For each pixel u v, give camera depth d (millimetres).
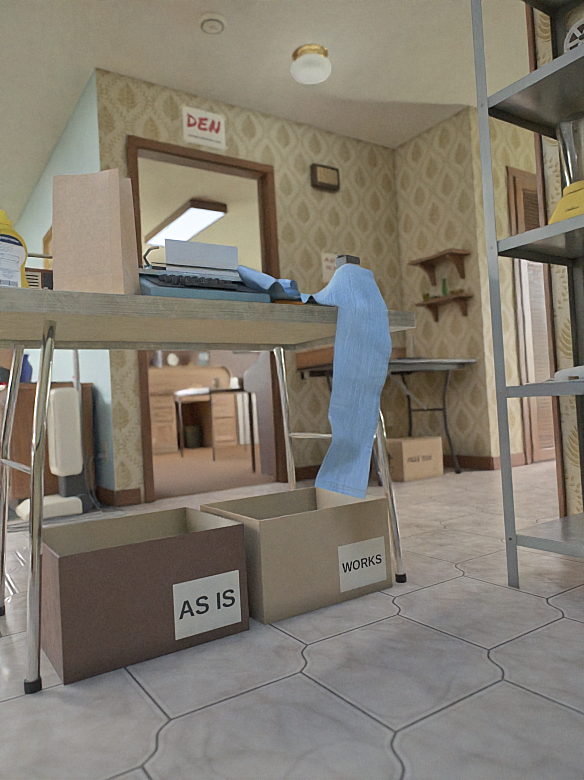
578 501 1756
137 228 3262
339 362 1439
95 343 1707
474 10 1525
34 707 1003
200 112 3532
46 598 1196
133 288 1222
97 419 3390
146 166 4512
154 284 1254
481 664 1070
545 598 1393
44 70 3195
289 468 1986
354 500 1658
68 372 3973
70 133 3703
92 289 1180
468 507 2576
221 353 8423
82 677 1097
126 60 3146
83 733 912
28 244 5102
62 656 1080
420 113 3914
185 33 2949
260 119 3775
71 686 1074
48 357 1142
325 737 864
